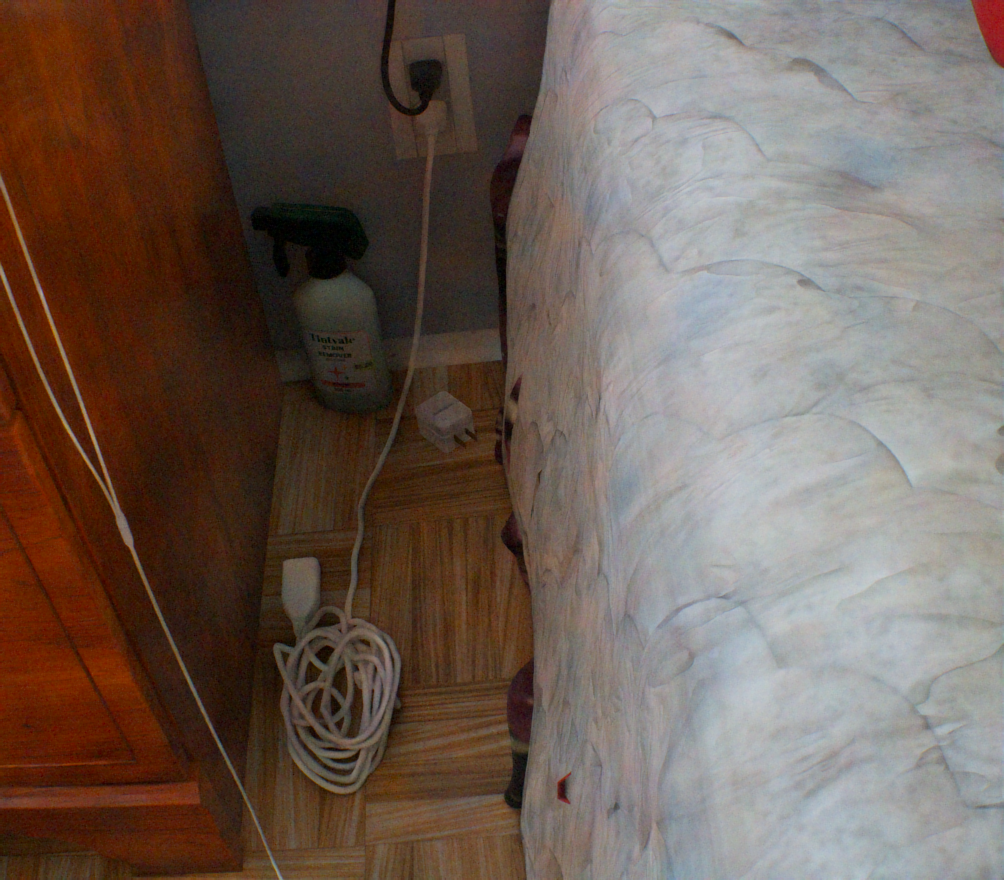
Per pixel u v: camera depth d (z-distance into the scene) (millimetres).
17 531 599
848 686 323
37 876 849
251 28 982
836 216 461
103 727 720
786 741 322
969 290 426
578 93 623
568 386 604
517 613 992
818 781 309
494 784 882
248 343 1065
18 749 736
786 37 576
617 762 452
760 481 383
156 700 722
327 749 915
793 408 396
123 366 717
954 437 372
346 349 1119
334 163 1078
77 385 636
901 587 336
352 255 1055
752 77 544
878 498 360
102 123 703
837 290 429
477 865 836
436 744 910
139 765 750
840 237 450
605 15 638
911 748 302
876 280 431
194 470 855
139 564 657
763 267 447
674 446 419
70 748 736
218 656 867
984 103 523
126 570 689
